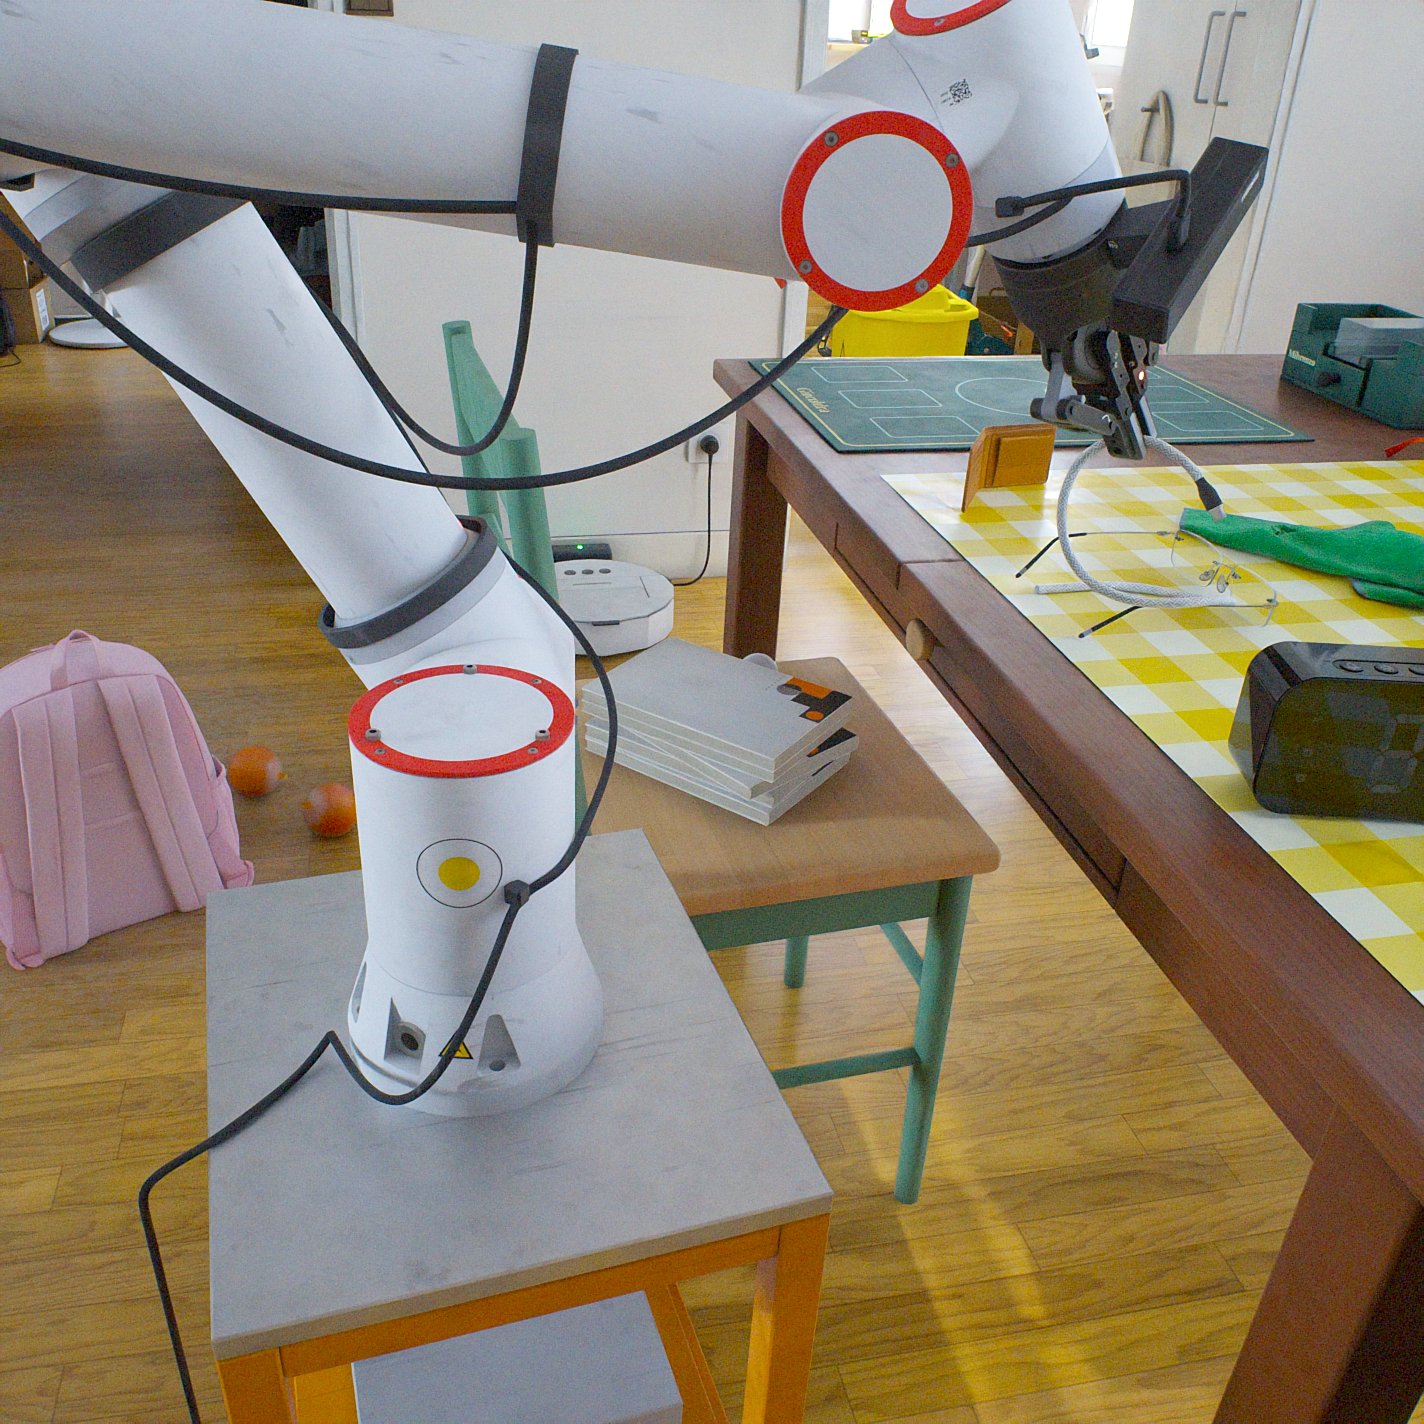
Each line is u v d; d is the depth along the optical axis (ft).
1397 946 1.889
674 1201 2.179
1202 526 3.377
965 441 4.049
